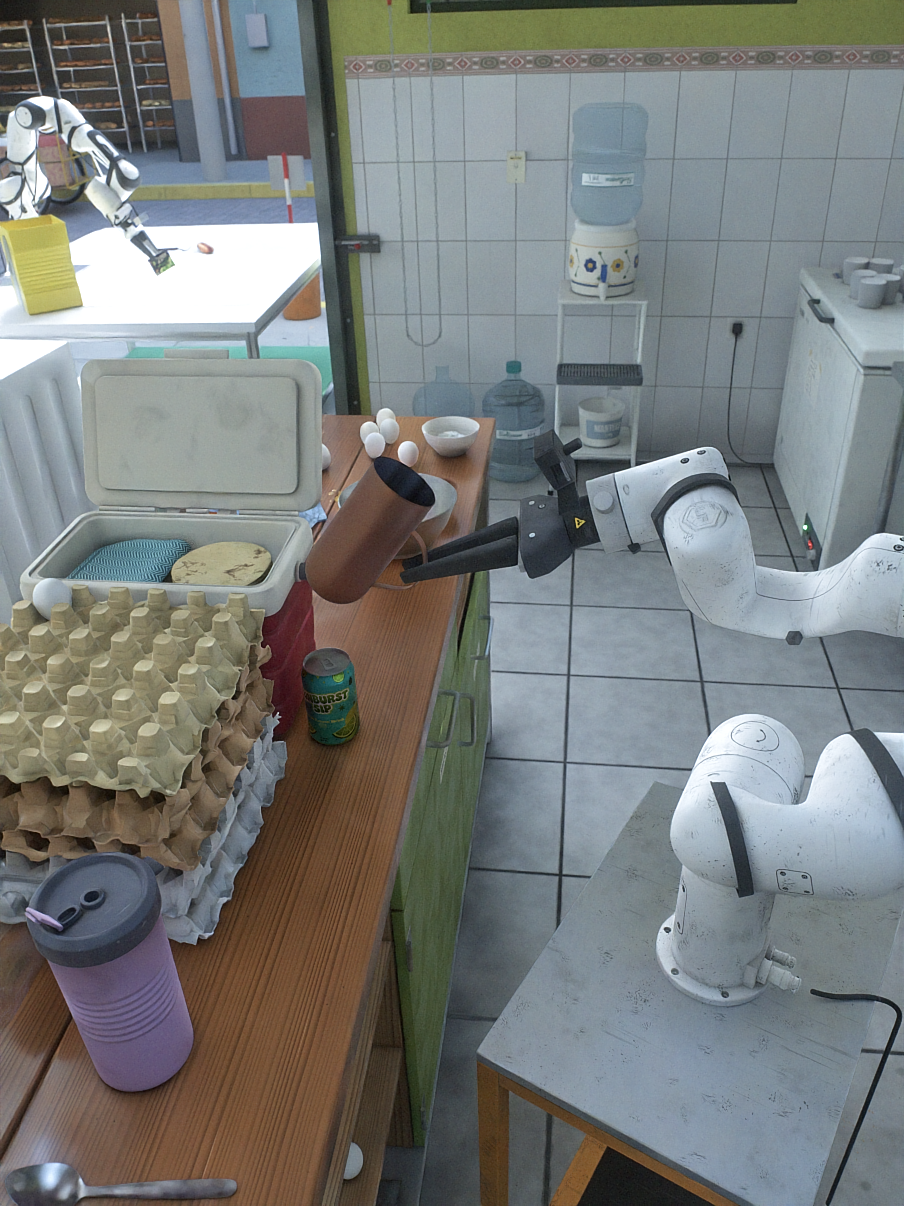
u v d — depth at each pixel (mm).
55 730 887
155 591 1091
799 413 3646
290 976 941
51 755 888
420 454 2021
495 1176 1064
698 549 835
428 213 3819
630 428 4128
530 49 3466
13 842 924
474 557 964
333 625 1475
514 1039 963
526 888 2235
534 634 3127
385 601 1529
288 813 1134
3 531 2855
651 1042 955
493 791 2514
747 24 3336
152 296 3632
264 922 999
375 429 2029
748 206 3654
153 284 3795
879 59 3336
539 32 3433
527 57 3478
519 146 3645
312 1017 902
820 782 800
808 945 1046
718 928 948
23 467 2920
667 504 879
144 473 1293
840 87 3399
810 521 3413
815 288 3441
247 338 3326
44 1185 769
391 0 3321
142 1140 805
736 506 853
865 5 3258
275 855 1078
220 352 1259
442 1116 1777
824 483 3240
